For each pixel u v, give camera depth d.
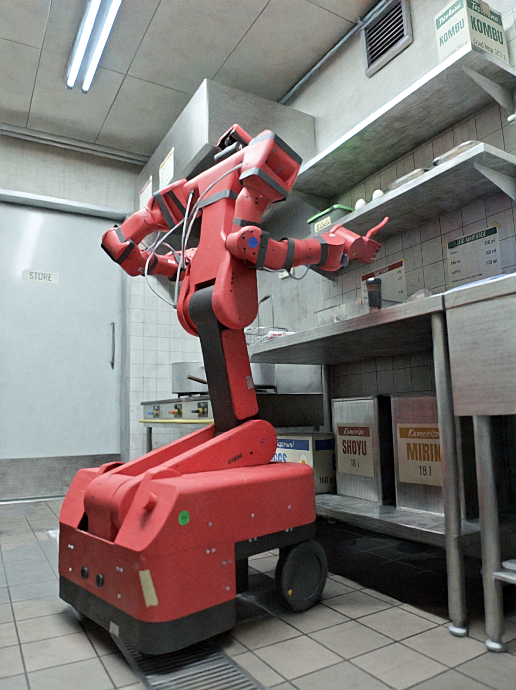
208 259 1.487
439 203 1.758
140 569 0.989
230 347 1.440
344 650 1.047
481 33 1.533
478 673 0.924
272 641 1.101
